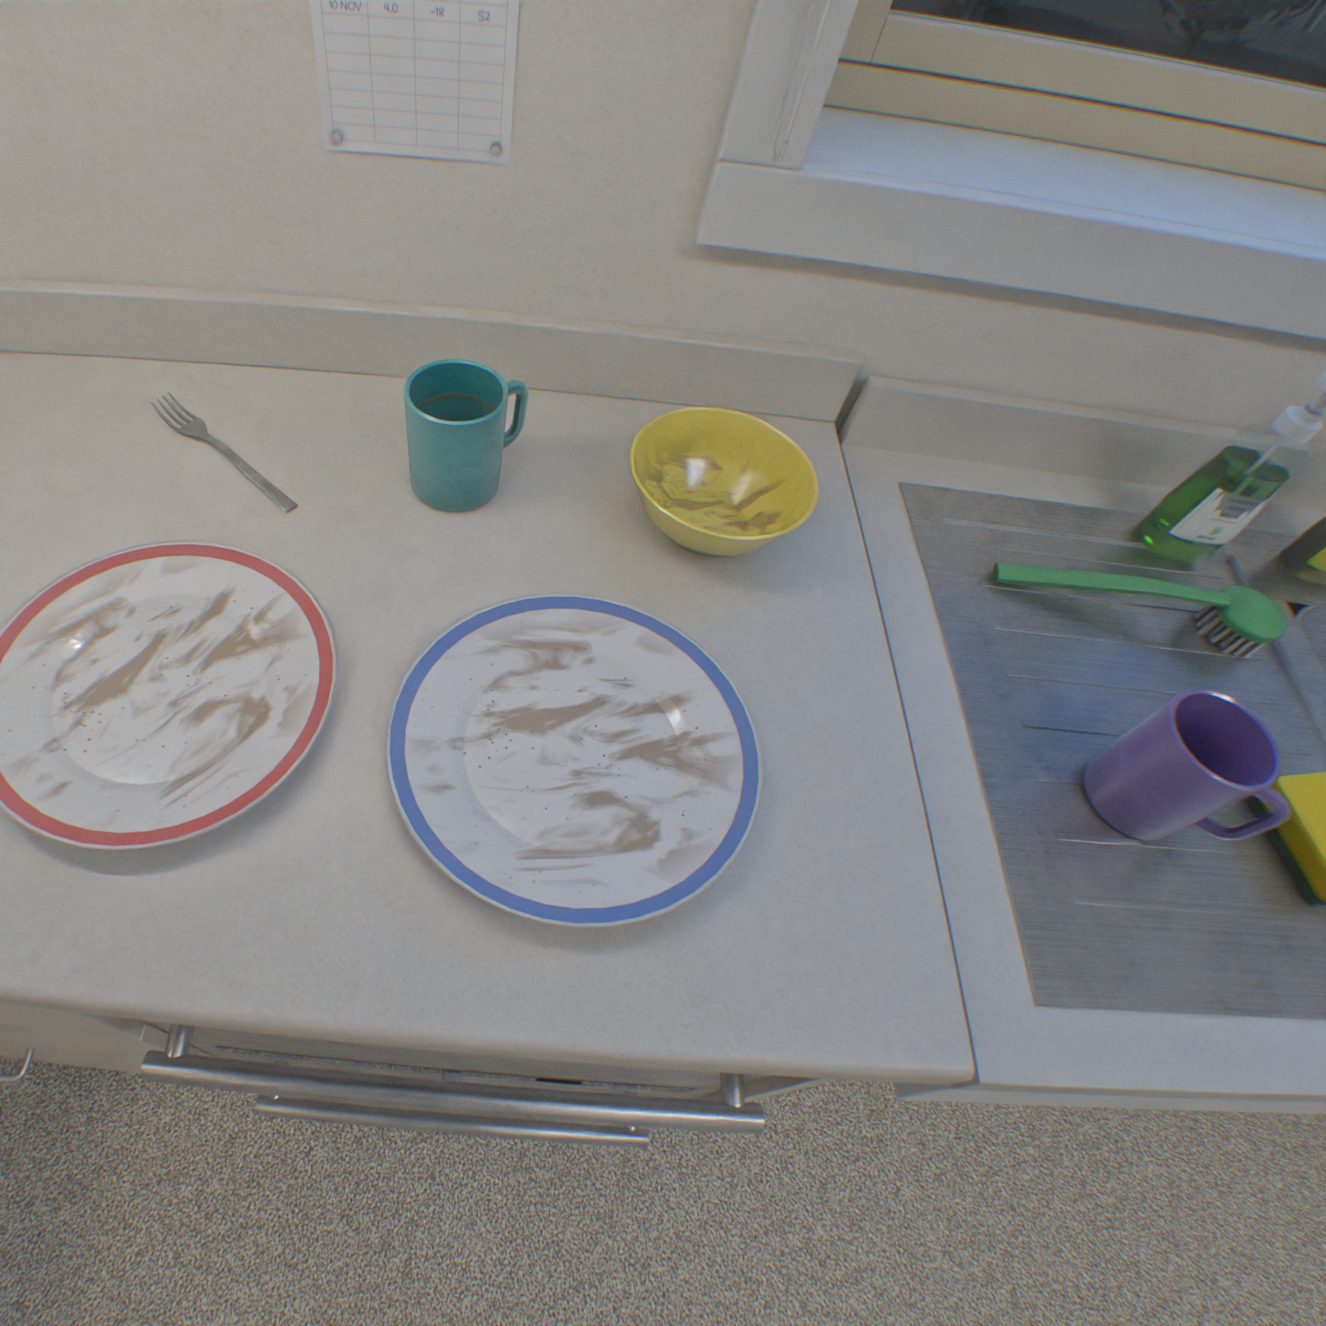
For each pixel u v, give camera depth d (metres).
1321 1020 0.500
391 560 0.633
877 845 0.528
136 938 0.468
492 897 0.476
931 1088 0.522
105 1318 1.060
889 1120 1.258
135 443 0.688
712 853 0.501
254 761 0.521
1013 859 0.548
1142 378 0.702
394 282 0.690
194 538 0.634
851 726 0.577
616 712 0.566
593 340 0.703
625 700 0.571
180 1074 0.551
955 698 0.621
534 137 0.579
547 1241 1.147
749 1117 0.557
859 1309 1.118
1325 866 0.534
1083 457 0.757
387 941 0.477
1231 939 0.531
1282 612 0.694
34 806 0.491
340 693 0.566
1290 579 0.719
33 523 0.634
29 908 0.473
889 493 0.741
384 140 0.586
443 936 0.481
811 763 0.558
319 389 0.738
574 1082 0.852
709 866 0.496
